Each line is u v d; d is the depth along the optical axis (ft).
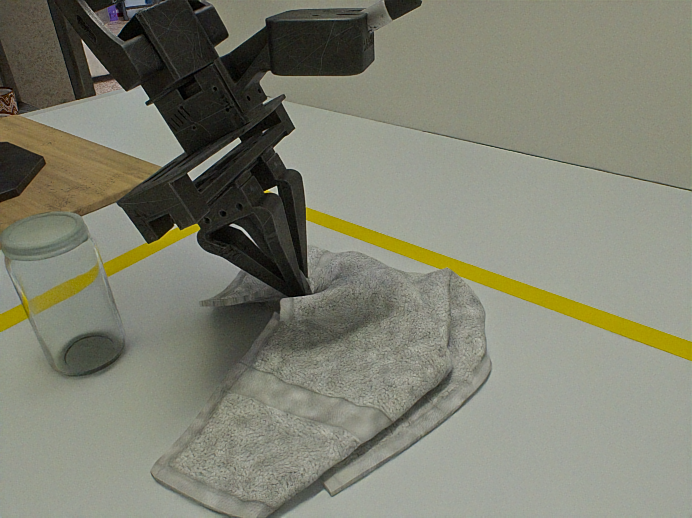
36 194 1.748
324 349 1.081
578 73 1.890
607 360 1.136
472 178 1.938
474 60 2.091
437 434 0.973
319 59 0.795
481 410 1.021
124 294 1.339
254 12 2.635
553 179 1.930
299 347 1.087
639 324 1.235
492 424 0.992
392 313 1.084
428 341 1.034
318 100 2.651
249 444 0.918
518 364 1.126
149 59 0.823
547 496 0.868
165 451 0.943
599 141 1.953
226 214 0.958
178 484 0.872
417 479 0.895
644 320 1.249
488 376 1.097
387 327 1.082
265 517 0.812
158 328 1.227
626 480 0.893
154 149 2.189
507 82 2.054
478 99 2.154
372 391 0.974
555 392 1.059
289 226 1.082
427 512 0.845
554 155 2.076
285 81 2.722
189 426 0.968
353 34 0.775
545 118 2.031
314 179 1.933
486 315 1.266
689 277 1.399
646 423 0.994
